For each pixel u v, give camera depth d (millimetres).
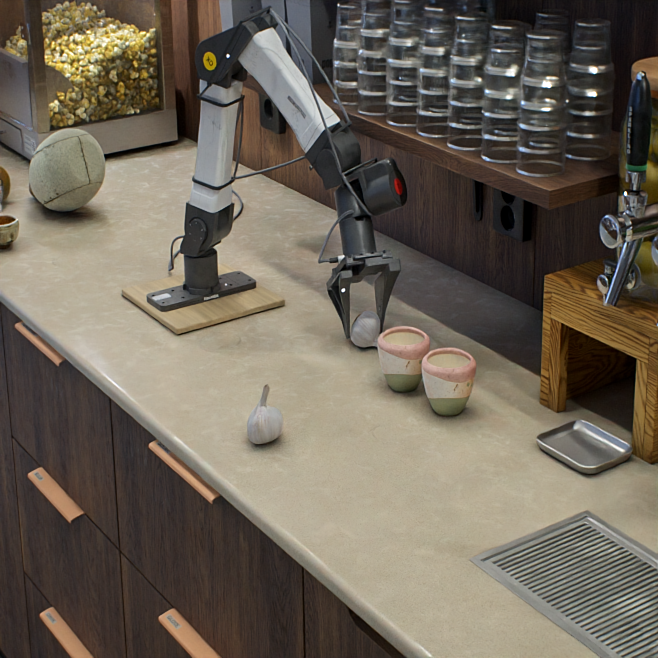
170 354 2381
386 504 1922
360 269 2355
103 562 2507
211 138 2456
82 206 3097
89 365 2349
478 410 2171
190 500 2141
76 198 2971
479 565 1780
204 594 2159
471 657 1612
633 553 1803
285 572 1918
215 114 2437
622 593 1722
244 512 1941
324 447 2073
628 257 1626
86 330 2479
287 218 2998
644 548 1808
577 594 1726
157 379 2293
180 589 2234
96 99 3386
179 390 2255
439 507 1913
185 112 3556
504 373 2289
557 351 2131
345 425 2135
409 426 2128
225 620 2111
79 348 2410
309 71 2592
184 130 3579
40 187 2989
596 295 2050
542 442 2040
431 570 1774
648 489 1945
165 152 3459
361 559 1800
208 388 2260
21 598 2959
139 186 3218
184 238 2523
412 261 2754
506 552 1810
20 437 2776
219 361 2352
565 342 2130
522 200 2477
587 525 1865
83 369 2361
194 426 2141
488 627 1663
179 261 2779
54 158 2941
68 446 2553
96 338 2447
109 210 3069
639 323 1975
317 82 2597
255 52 2357
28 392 2687
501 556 1801
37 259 2804
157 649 2362
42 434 2662
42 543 2777
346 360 2346
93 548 2537
